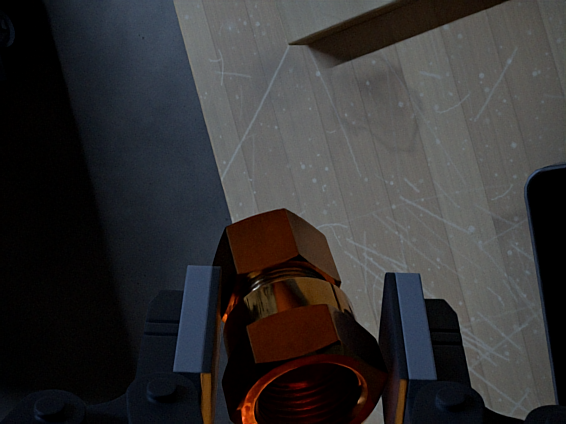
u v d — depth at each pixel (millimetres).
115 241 1773
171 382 196
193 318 217
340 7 470
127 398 194
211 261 1688
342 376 229
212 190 1673
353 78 487
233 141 521
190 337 212
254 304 222
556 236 448
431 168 475
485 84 459
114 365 1804
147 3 1691
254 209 520
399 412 207
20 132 1844
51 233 1836
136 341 1776
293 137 505
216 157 527
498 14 452
